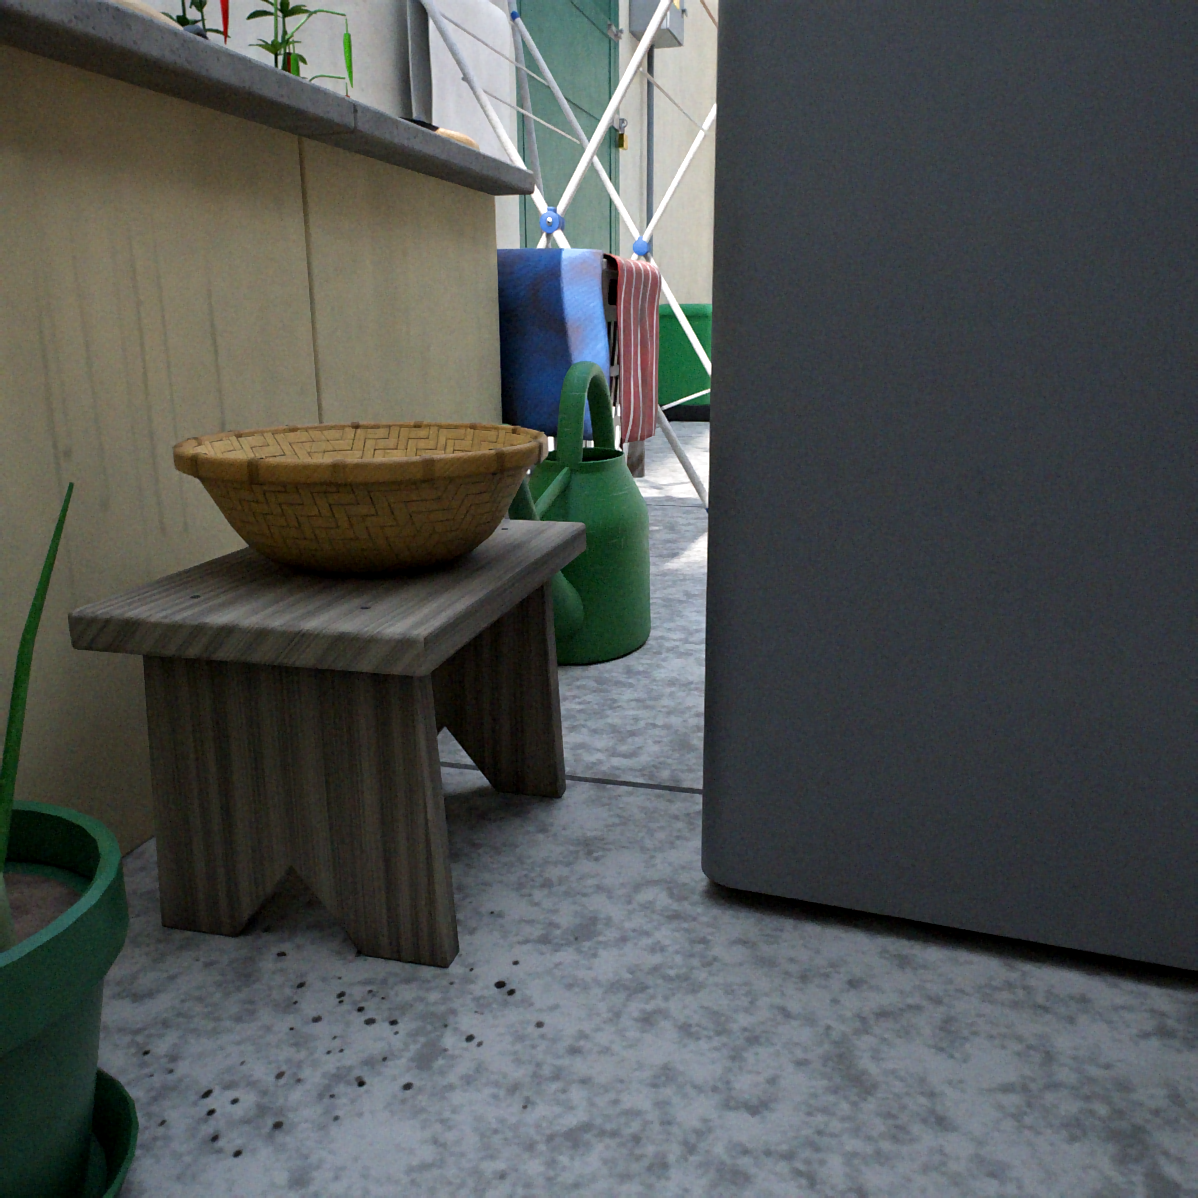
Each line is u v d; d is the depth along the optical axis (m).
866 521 0.553
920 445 0.535
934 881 0.588
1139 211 0.478
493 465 0.578
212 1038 0.527
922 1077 0.497
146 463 0.703
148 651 0.541
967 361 0.518
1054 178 0.486
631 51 3.503
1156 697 0.525
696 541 1.704
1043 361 0.506
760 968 0.581
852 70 0.505
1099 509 0.513
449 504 0.583
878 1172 0.442
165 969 0.584
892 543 0.551
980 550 0.537
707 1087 0.491
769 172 0.529
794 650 0.584
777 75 0.517
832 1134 0.462
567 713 0.960
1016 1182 0.436
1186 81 0.461
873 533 0.554
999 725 0.555
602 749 0.879
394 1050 0.518
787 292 0.540
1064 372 0.504
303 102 0.768
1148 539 0.509
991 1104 0.479
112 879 0.390
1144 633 0.520
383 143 0.897
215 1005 0.553
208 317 0.757
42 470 0.617
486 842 0.723
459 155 1.041
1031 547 0.528
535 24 2.615
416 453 0.740
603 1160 0.449
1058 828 0.557
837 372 0.540
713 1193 0.432
